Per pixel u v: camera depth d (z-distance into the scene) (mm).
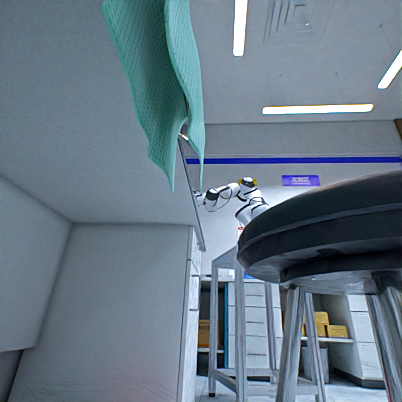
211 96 3338
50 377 780
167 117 320
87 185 713
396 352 178
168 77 318
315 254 227
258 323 2016
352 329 1972
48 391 764
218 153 3552
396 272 205
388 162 3267
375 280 211
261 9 2384
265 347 1938
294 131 3619
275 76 3024
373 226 178
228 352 1961
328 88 3143
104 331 826
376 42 2611
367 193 183
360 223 181
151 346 796
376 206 175
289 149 3485
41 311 847
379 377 1801
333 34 2559
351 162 3312
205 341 2110
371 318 348
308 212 206
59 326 844
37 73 385
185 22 221
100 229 993
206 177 3388
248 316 2044
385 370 328
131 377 763
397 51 2686
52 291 899
